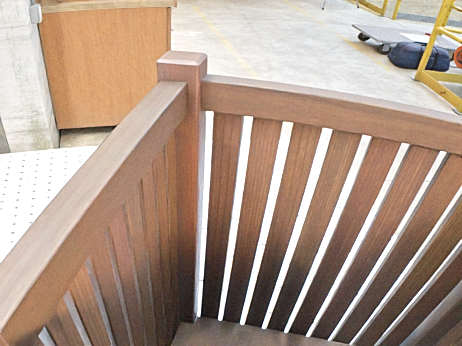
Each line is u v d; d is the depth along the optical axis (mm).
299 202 365
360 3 4949
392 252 383
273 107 288
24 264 178
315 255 413
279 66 3241
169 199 351
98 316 274
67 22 1816
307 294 463
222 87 284
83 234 202
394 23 4425
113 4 1747
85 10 1765
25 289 170
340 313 475
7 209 769
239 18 4182
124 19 1826
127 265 299
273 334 525
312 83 3038
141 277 338
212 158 348
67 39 1902
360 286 432
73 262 201
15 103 1948
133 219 284
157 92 270
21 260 179
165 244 378
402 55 3252
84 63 2037
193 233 410
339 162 320
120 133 237
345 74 3189
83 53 1983
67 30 1856
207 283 489
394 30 3637
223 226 411
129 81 2158
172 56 272
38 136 2142
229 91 285
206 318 540
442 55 3199
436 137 272
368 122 278
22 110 1989
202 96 294
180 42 3598
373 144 298
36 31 1793
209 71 3140
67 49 1953
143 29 1883
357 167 2333
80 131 2562
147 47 1978
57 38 1891
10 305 165
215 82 282
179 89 272
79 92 2197
